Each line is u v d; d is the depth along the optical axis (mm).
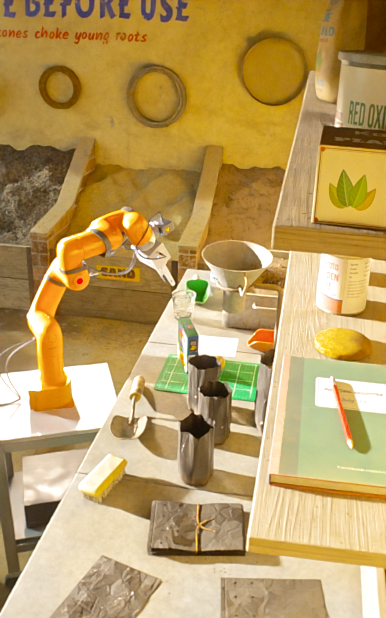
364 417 884
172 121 4369
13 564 2065
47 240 3883
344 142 549
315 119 1152
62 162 4454
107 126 4520
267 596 1205
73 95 4412
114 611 1157
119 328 3959
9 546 2032
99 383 2187
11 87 4513
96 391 2140
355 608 1186
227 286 1826
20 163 4526
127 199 4392
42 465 2253
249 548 700
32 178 4444
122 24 4237
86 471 1525
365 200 545
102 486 1419
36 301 2048
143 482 1503
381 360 1073
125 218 2001
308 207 609
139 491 1469
